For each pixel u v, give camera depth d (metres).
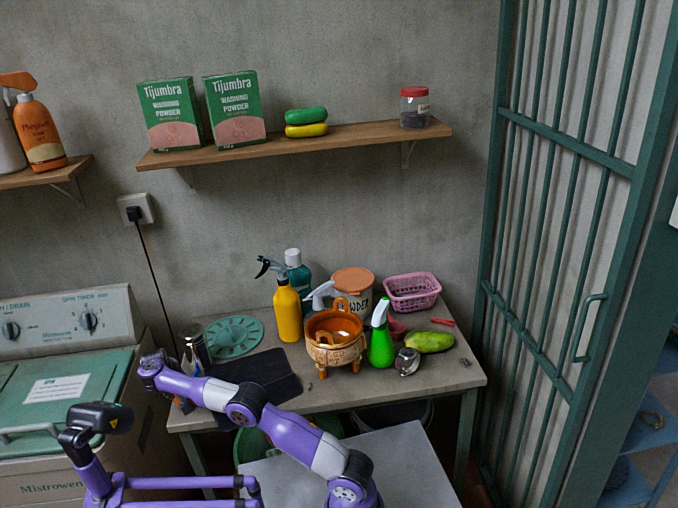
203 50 1.086
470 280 1.543
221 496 1.689
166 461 1.353
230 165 1.238
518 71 1.046
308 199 1.318
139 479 0.706
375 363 1.168
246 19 1.064
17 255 1.283
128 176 1.215
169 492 1.336
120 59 1.070
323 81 1.160
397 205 1.365
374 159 1.283
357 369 1.176
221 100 1.028
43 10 0.994
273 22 1.075
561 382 1.045
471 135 1.284
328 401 1.103
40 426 0.958
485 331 1.575
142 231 1.300
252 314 1.441
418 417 1.539
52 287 1.350
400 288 1.451
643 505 1.513
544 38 0.927
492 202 1.311
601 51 0.808
